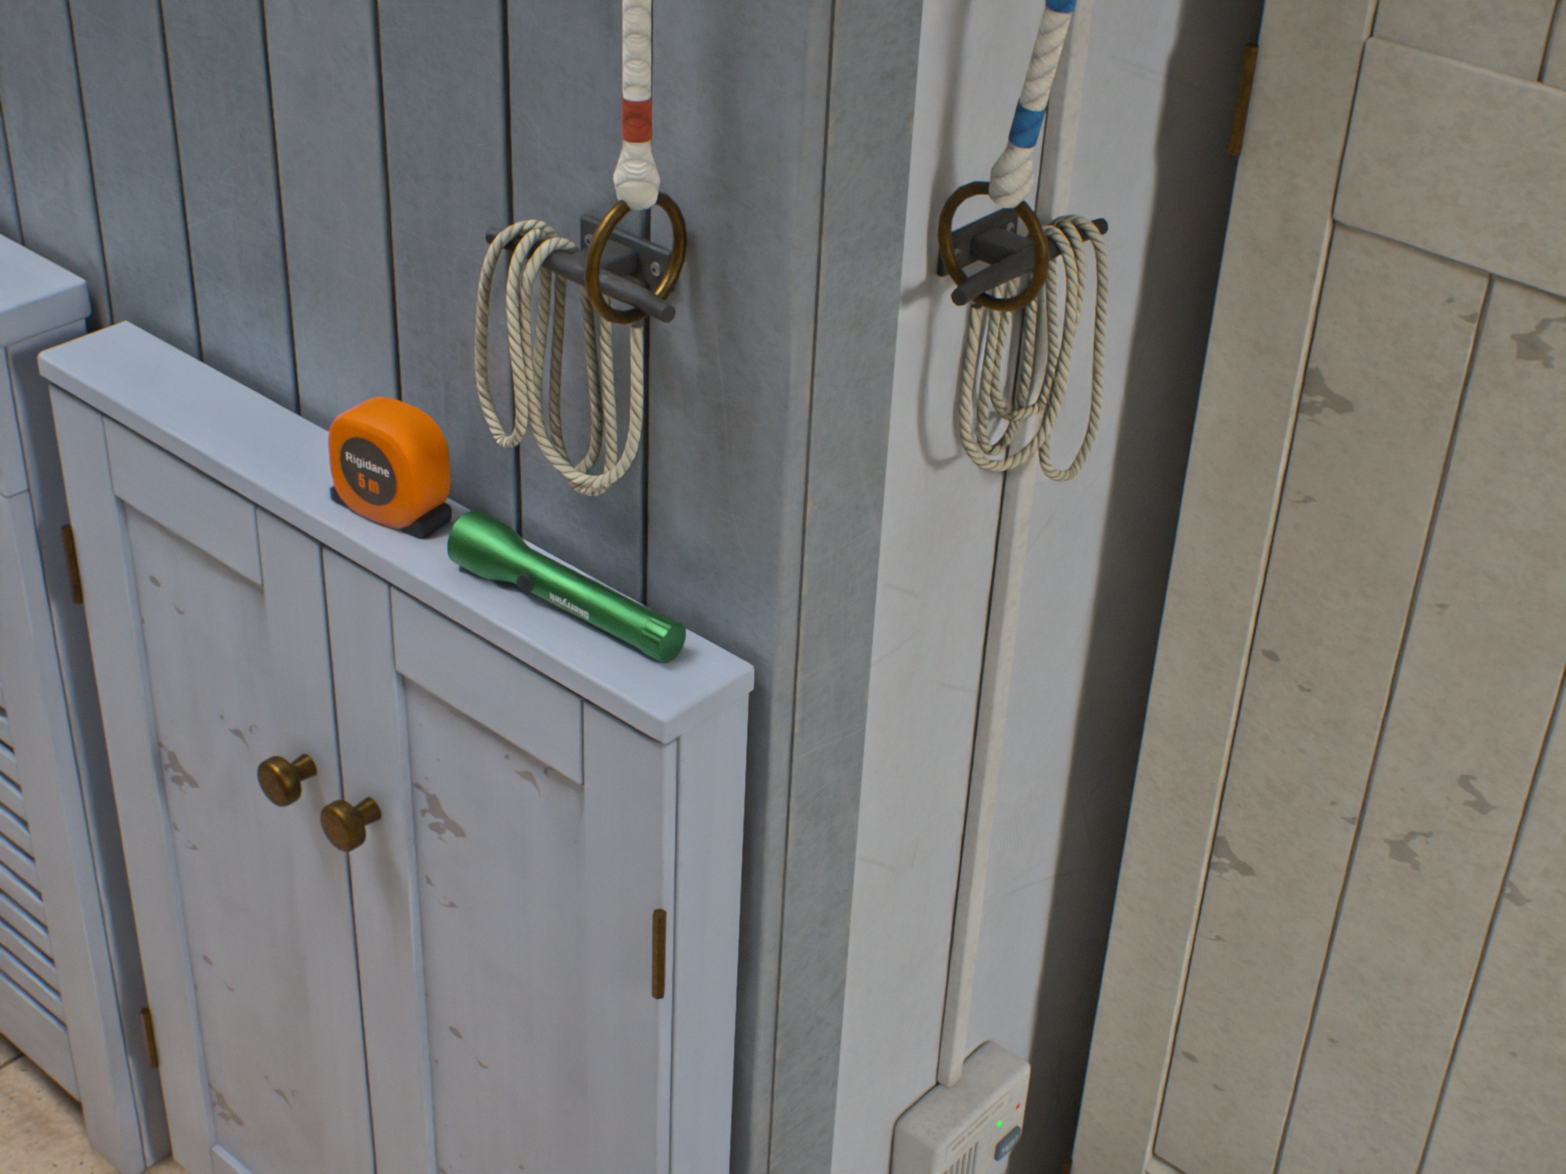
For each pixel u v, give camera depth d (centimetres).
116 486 140.1
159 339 141.9
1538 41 105.1
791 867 123.7
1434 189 111.4
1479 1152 135.4
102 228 142.9
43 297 143.5
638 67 98.0
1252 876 138.9
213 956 160.9
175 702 148.4
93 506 143.4
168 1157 187.7
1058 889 154.9
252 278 133.2
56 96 140.1
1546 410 112.5
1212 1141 151.2
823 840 125.3
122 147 137.3
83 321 147.0
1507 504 116.2
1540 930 125.7
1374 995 136.1
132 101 134.4
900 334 111.1
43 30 137.9
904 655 124.3
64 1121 190.6
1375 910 133.3
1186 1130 152.6
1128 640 147.2
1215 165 129.2
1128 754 154.9
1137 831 143.6
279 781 134.7
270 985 156.2
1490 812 124.8
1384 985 135.2
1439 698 124.0
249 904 153.2
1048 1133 172.8
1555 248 108.3
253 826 147.9
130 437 136.3
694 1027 125.4
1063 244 110.7
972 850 139.1
